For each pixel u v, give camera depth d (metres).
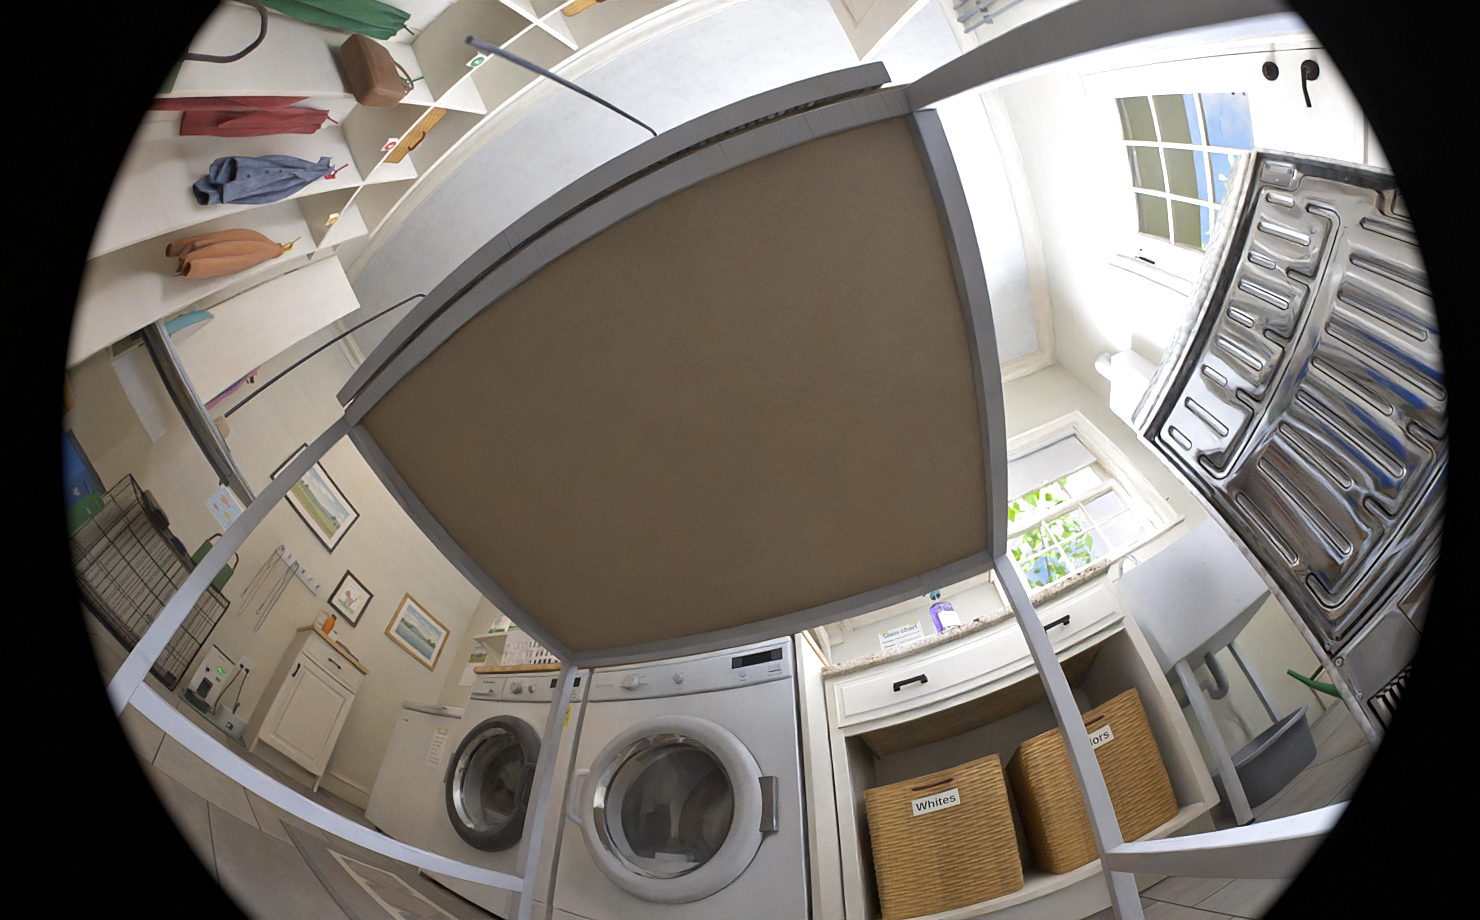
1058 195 1.752
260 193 0.499
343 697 1.336
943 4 1.407
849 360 0.572
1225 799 0.333
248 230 0.613
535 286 0.502
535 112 1.833
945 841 0.631
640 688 1.105
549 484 0.685
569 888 0.585
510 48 1.015
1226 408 0.432
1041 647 0.570
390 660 2.144
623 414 0.613
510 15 0.719
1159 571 0.820
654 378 0.583
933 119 0.363
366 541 2.354
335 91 0.442
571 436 0.633
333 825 0.221
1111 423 2.001
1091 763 0.366
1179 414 0.547
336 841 0.436
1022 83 1.426
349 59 0.421
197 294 0.478
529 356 0.558
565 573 0.814
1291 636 0.580
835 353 0.566
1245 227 0.352
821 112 0.368
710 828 1.051
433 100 0.844
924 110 0.358
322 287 1.378
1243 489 0.377
